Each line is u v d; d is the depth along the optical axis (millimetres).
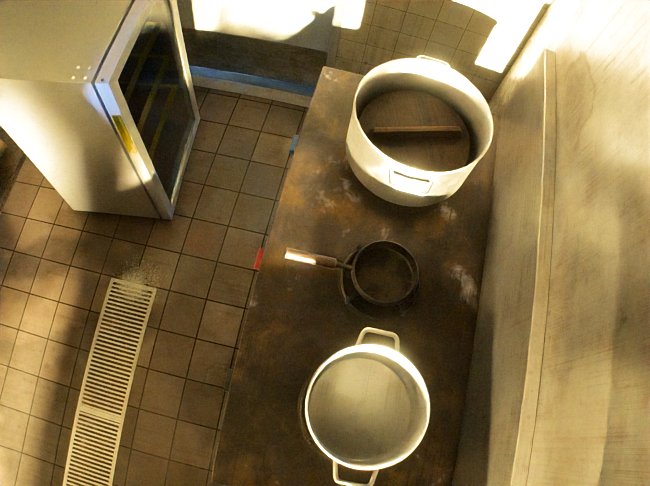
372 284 1177
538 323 932
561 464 751
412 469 1135
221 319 1726
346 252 1234
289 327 1157
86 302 1622
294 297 1178
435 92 1271
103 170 1376
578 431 729
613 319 708
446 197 1260
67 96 994
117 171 1386
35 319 1556
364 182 1219
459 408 1196
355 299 1208
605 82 854
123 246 1705
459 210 1334
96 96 1007
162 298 1695
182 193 1807
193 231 1781
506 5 1291
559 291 910
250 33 1725
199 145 1871
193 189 1821
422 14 1394
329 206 1256
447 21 1405
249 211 1849
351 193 1278
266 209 1866
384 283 1184
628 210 720
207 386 1657
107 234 1701
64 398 1518
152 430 1573
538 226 995
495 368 1060
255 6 1578
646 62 708
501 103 1580
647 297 632
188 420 1612
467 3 1316
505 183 1266
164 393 1616
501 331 1075
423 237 1290
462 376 1219
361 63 1667
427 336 1225
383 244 1195
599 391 701
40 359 1527
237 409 1084
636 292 662
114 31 1001
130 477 1511
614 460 617
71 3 995
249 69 1945
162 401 1607
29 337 1534
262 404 1099
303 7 1570
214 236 1795
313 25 1658
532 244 1007
